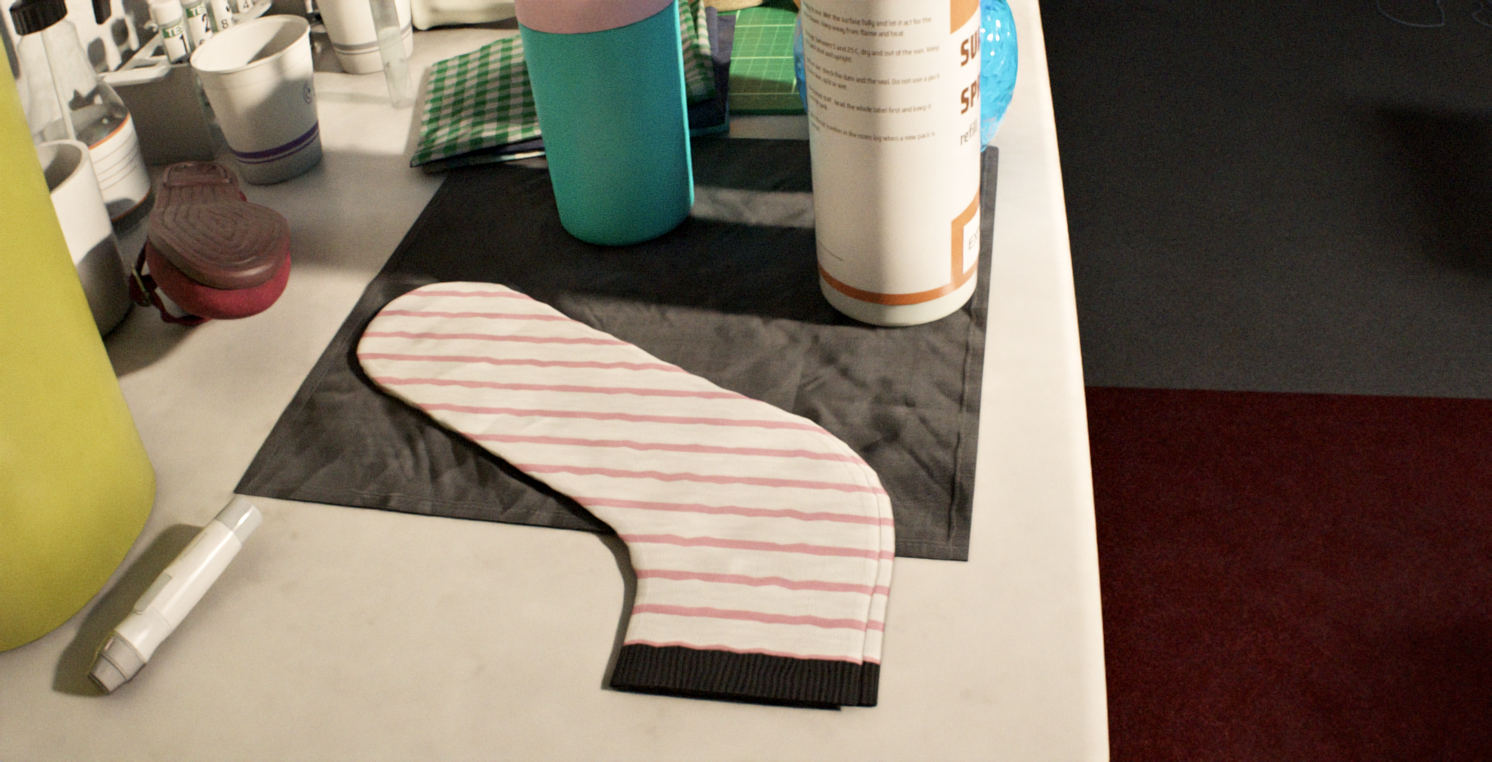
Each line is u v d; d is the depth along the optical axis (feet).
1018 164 2.228
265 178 2.380
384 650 1.463
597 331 1.898
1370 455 6.240
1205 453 6.365
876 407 1.743
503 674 1.428
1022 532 1.547
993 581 1.490
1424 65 9.742
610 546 1.578
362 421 1.792
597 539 1.589
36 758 1.335
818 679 1.379
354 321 1.992
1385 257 7.604
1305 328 7.099
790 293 1.955
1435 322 7.056
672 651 1.421
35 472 1.401
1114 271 7.655
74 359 1.463
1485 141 8.717
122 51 2.614
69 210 1.877
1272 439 6.402
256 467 1.730
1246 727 5.047
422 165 2.339
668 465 1.657
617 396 1.772
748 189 2.212
